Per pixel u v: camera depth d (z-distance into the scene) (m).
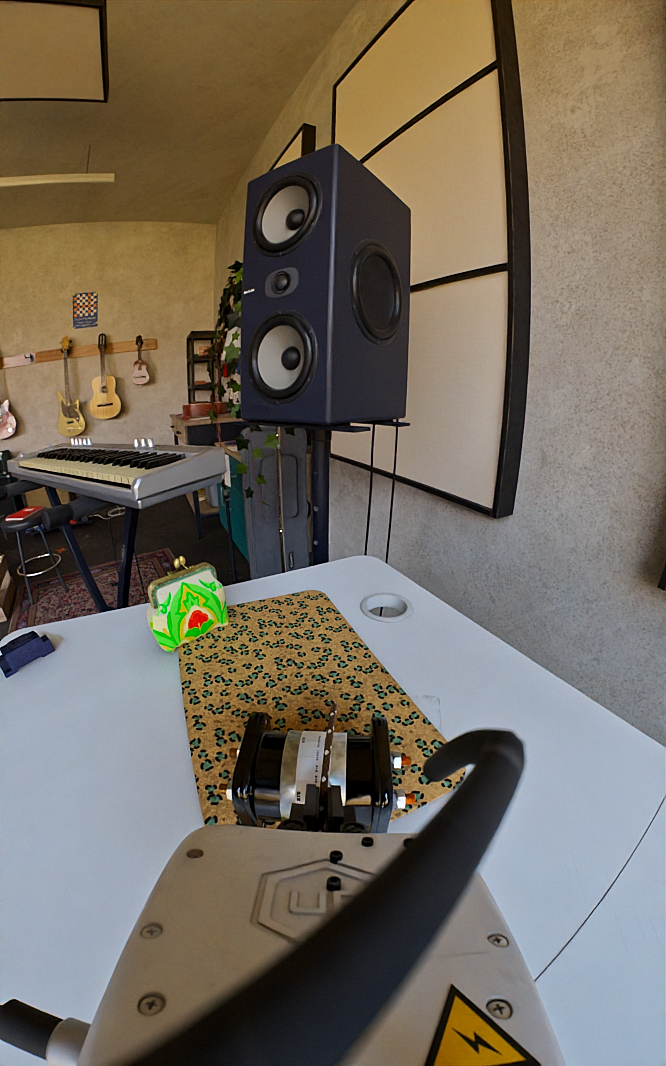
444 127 0.701
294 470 1.761
